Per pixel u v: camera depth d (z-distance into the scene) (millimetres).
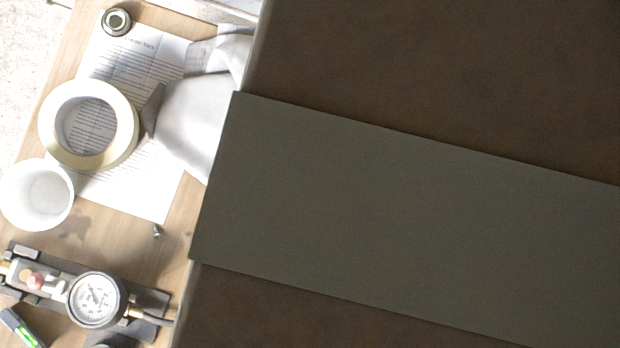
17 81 3020
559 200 468
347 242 467
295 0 471
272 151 468
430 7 471
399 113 470
